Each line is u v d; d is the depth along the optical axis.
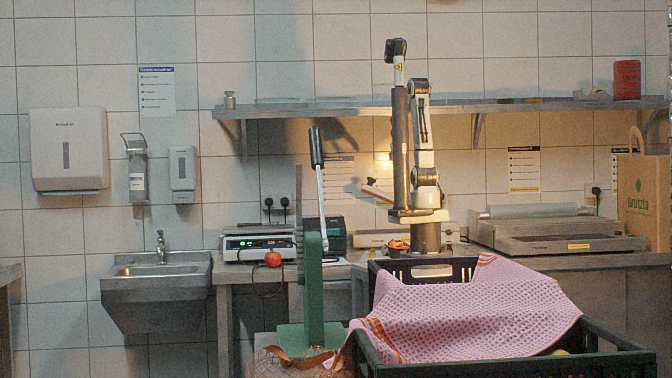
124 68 3.421
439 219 2.591
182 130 3.456
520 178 3.611
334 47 3.506
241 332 3.519
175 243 3.474
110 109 3.422
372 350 1.193
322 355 1.465
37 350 3.435
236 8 3.457
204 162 3.471
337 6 3.500
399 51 2.529
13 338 3.423
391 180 3.553
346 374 1.501
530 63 3.596
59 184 3.309
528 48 3.593
